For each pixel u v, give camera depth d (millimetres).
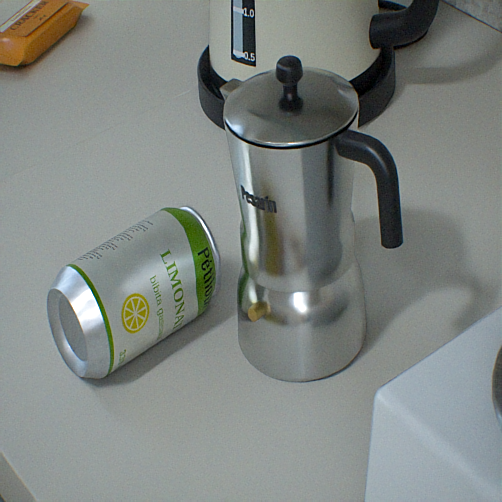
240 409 899
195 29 1331
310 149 842
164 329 934
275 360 909
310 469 849
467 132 1141
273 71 899
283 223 869
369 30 1156
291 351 902
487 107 1170
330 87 875
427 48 1261
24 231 1084
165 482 852
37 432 898
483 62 1232
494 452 726
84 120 1212
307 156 844
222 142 1162
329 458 856
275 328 900
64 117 1220
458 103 1179
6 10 1409
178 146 1163
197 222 953
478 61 1234
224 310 982
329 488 835
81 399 920
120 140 1179
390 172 837
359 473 843
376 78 1190
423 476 749
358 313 917
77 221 1088
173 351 951
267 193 861
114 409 909
